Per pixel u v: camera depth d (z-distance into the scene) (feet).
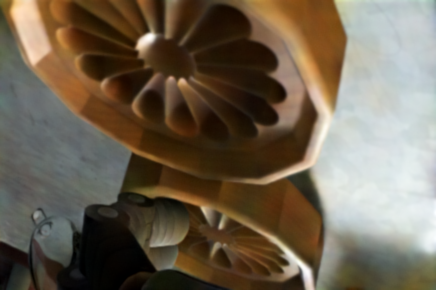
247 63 0.531
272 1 0.417
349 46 0.525
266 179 0.651
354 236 0.870
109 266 0.455
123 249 0.470
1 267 2.321
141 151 0.732
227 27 0.509
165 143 0.718
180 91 0.646
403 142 0.612
